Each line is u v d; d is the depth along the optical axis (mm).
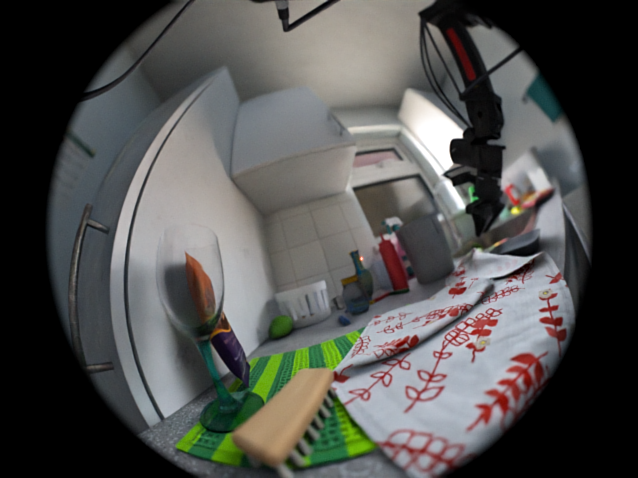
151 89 293
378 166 1022
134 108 233
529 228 136
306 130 476
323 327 331
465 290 156
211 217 281
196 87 235
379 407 56
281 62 602
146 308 81
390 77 815
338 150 474
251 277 401
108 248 58
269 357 202
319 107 545
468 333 80
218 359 150
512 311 54
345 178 646
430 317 154
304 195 677
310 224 705
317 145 442
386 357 116
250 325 292
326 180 621
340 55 620
